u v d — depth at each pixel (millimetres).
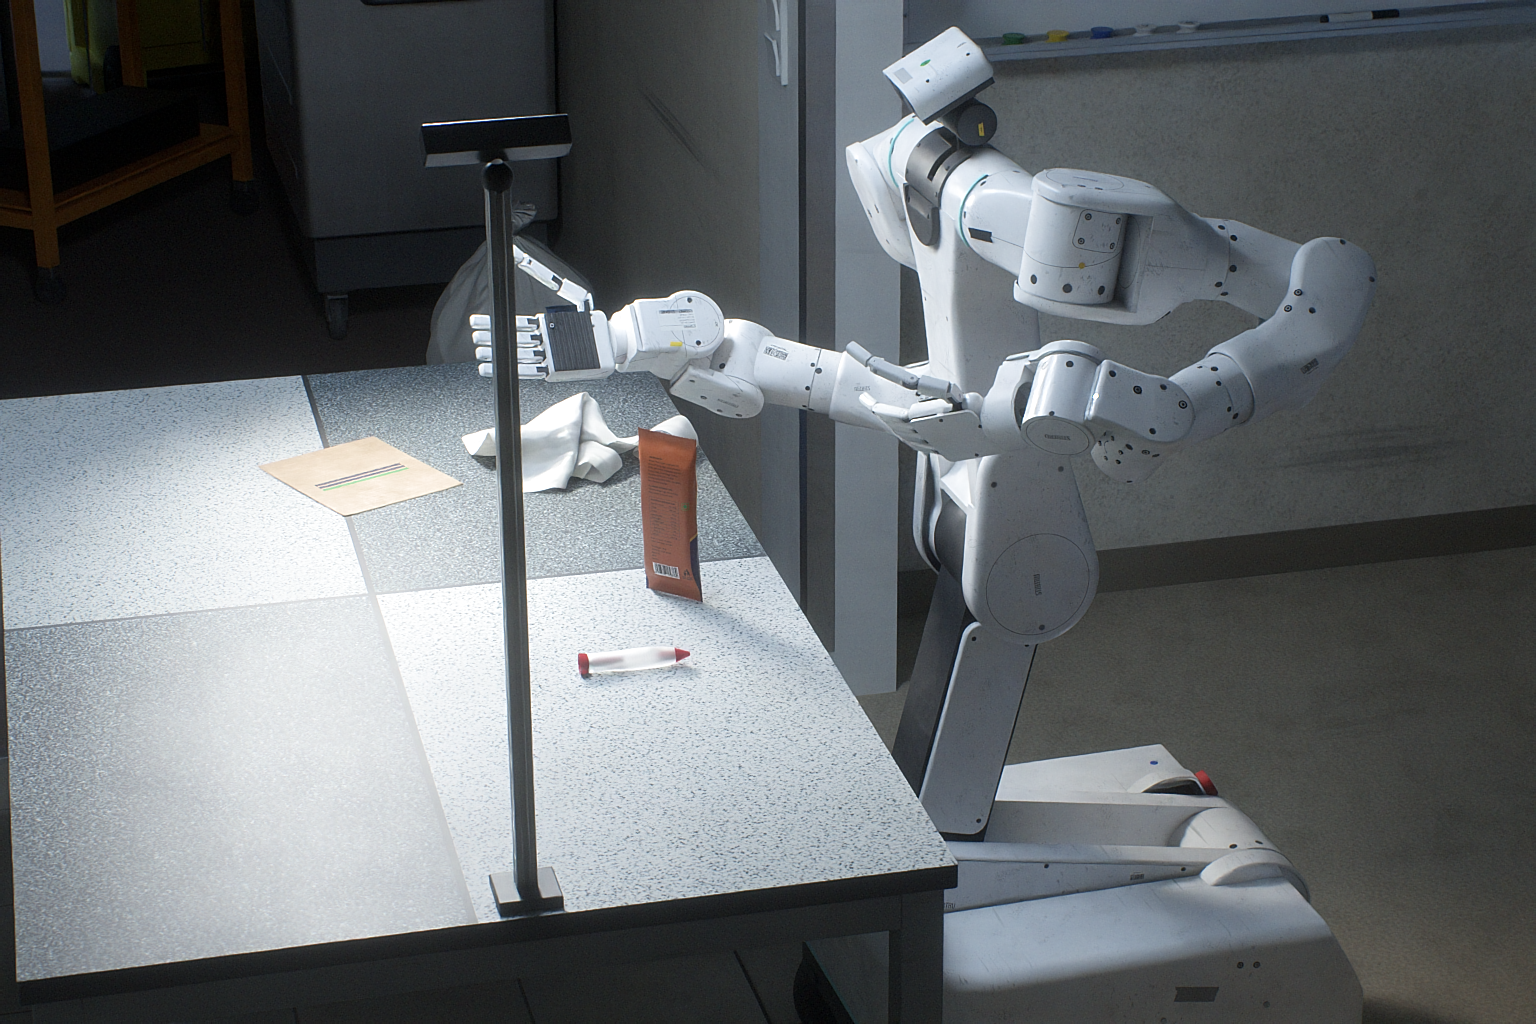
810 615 5074
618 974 4333
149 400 4148
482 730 3227
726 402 3752
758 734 3214
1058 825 3914
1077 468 5439
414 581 3585
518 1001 4269
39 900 2905
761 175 5082
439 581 3585
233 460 3943
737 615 3491
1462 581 5574
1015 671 3680
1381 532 5633
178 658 3396
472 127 2618
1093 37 5094
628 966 4353
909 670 5242
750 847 2989
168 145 7442
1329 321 3245
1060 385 3161
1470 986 4293
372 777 3130
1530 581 5572
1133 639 5352
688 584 3516
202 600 3539
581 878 2935
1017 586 3576
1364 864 4612
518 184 6702
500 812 3059
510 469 2739
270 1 6771
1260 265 3291
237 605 3526
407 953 2852
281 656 3398
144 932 2849
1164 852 3813
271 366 6672
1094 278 3279
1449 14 5202
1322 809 4773
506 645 2799
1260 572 5601
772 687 3318
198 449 3980
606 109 6310
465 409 4110
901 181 3560
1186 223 3262
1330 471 5566
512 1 6549
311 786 3113
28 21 6807
